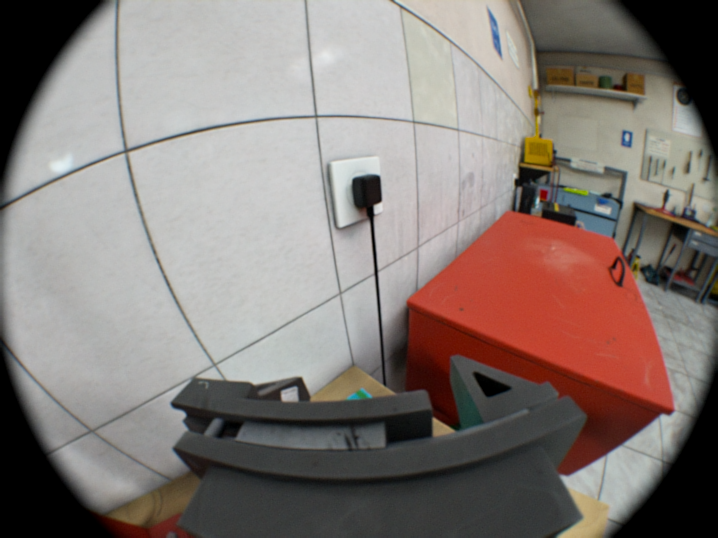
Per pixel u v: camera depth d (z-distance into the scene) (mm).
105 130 90
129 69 82
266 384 91
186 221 169
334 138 255
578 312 282
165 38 90
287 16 151
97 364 116
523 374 261
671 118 751
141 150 119
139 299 148
